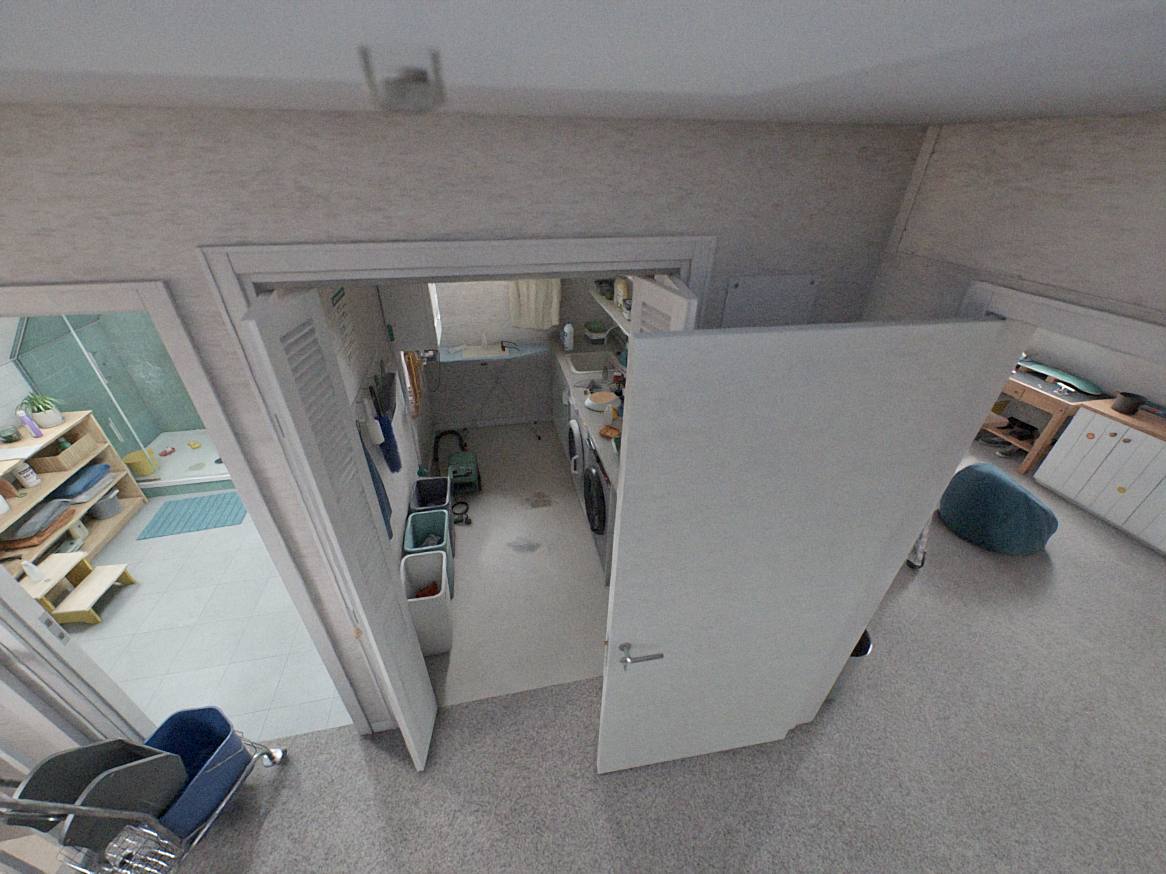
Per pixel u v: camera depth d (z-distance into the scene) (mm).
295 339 1062
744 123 1104
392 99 361
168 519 3374
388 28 241
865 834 1838
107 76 537
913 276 1277
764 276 1319
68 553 2717
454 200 1069
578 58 310
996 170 1050
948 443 1317
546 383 4465
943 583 2930
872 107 784
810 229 1279
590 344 4061
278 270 1063
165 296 1042
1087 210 901
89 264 996
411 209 1061
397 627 1717
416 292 2639
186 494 3628
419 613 2263
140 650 2490
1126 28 302
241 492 1347
